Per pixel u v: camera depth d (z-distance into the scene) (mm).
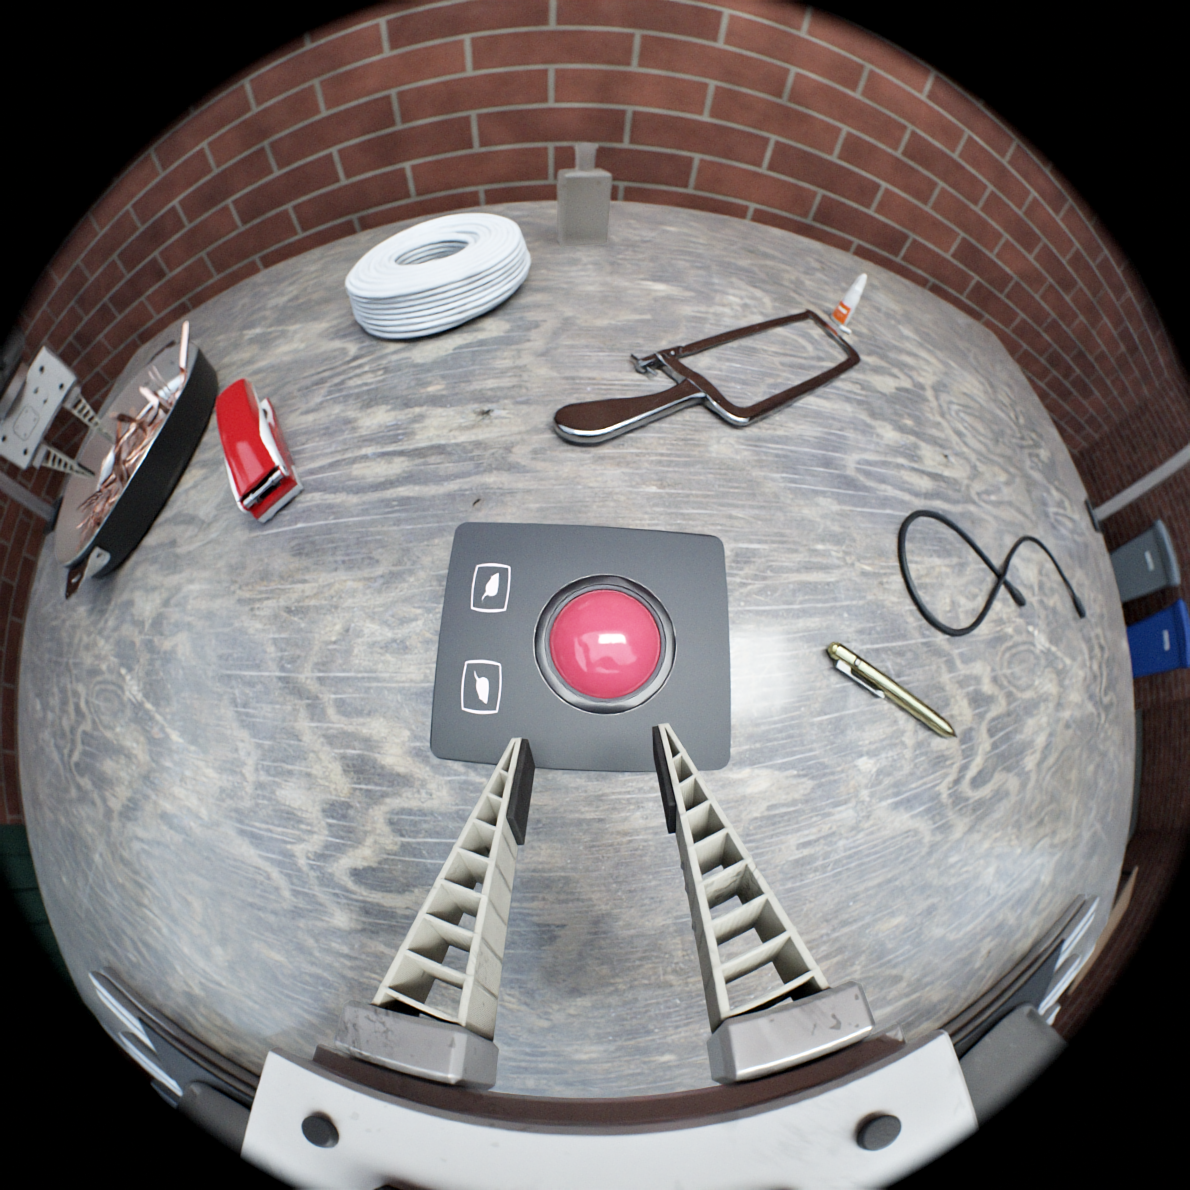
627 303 292
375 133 225
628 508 232
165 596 203
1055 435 347
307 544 219
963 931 155
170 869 146
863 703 207
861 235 398
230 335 295
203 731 181
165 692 184
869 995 147
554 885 176
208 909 143
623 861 181
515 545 177
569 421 233
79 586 146
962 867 173
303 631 204
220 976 124
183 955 120
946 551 241
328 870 168
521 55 142
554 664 165
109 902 111
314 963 146
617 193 410
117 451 213
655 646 164
